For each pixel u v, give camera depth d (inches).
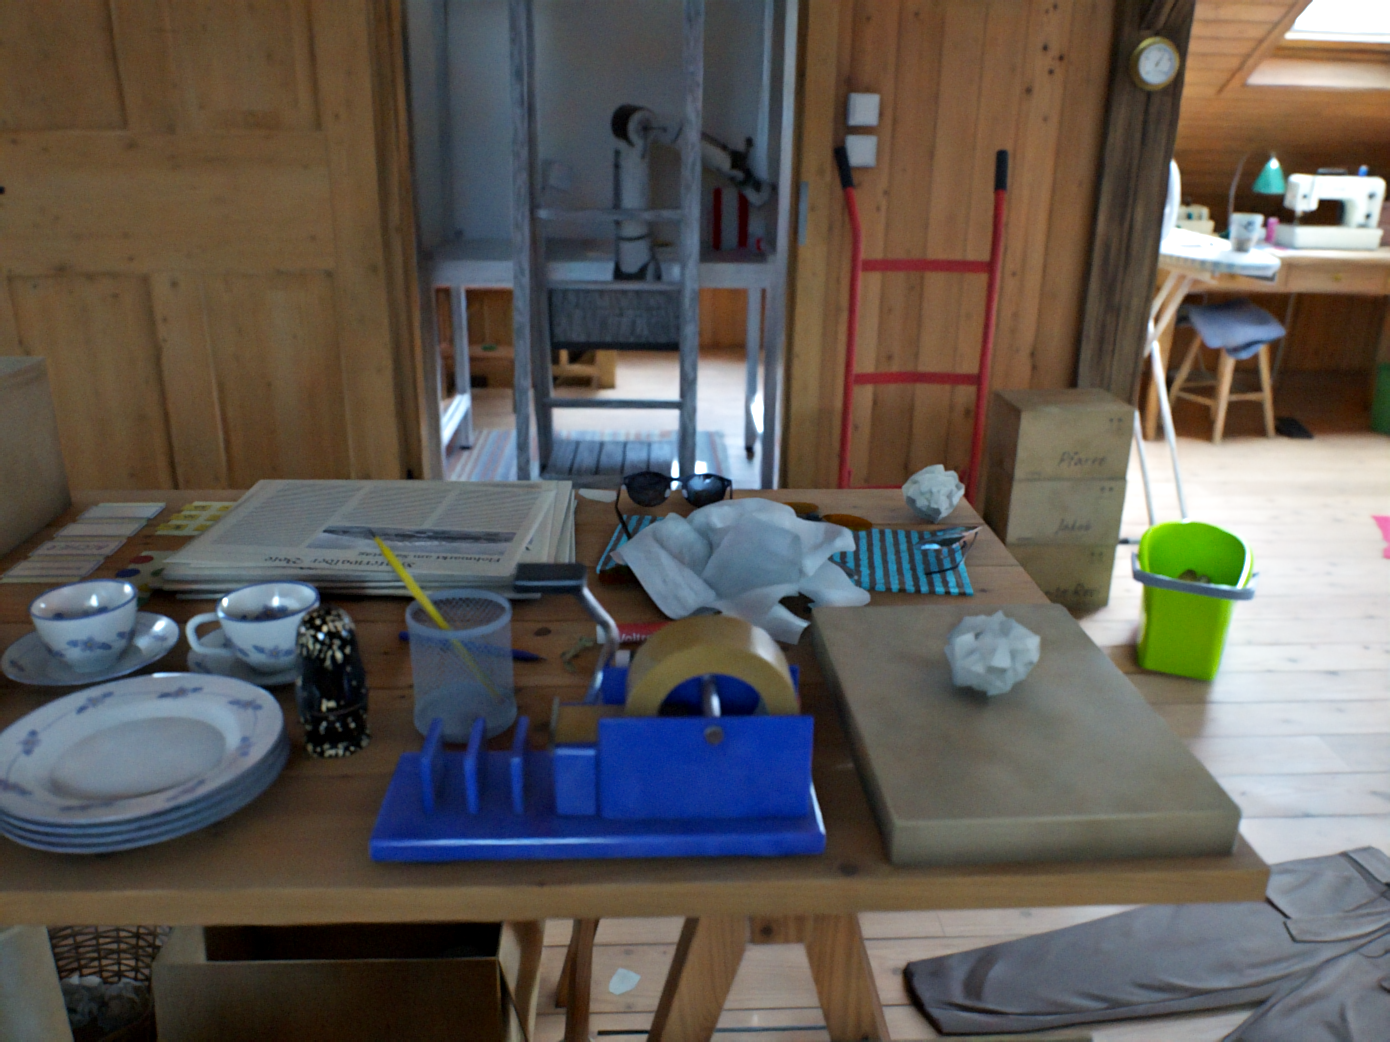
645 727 28.52
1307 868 75.94
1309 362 227.78
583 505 55.34
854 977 33.22
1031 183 114.53
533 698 37.26
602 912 28.62
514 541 47.55
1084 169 114.30
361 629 41.91
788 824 29.46
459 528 48.90
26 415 49.81
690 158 106.25
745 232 150.77
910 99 111.11
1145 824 29.30
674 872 28.88
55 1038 43.33
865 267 106.63
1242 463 167.30
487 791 30.65
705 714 29.34
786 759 29.05
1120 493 112.98
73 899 27.71
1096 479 112.37
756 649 28.84
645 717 28.52
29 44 99.48
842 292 117.46
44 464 51.37
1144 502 149.64
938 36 109.20
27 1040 42.24
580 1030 48.69
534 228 118.26
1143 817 29.22
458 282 135.20
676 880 28.58
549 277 135.59
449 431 148.60
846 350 109.04
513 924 55.42
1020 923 71.26
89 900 27.74
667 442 126.11
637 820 29.52
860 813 31.44
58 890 27.70
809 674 39.16
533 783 31.05
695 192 106.84
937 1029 62.65
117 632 37.62
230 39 102.43
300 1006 51.18
